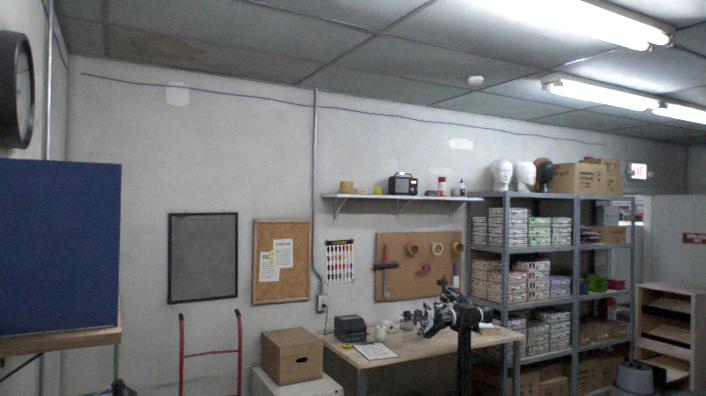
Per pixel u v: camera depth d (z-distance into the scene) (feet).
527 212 12.615
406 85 10.596
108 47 8.296
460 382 9.217
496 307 12.322
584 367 13.915
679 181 19.176
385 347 10.089
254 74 9.826
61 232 2.551
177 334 9.564
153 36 7.701
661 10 6.347
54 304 2.535
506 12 6.419
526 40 7.422
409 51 8.187
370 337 10.872
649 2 6.095
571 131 15.764
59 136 7.599
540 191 13.481
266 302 10.419
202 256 9.793
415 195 12.025
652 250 18.396
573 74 9.513
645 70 9.106
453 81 10.141
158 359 9.385
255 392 9.974
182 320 9.073
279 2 6.251
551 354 12.957
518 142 14.499
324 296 11.052
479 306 9.464
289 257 10.711
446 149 13.075
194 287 9.714
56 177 2.540
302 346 9.446
